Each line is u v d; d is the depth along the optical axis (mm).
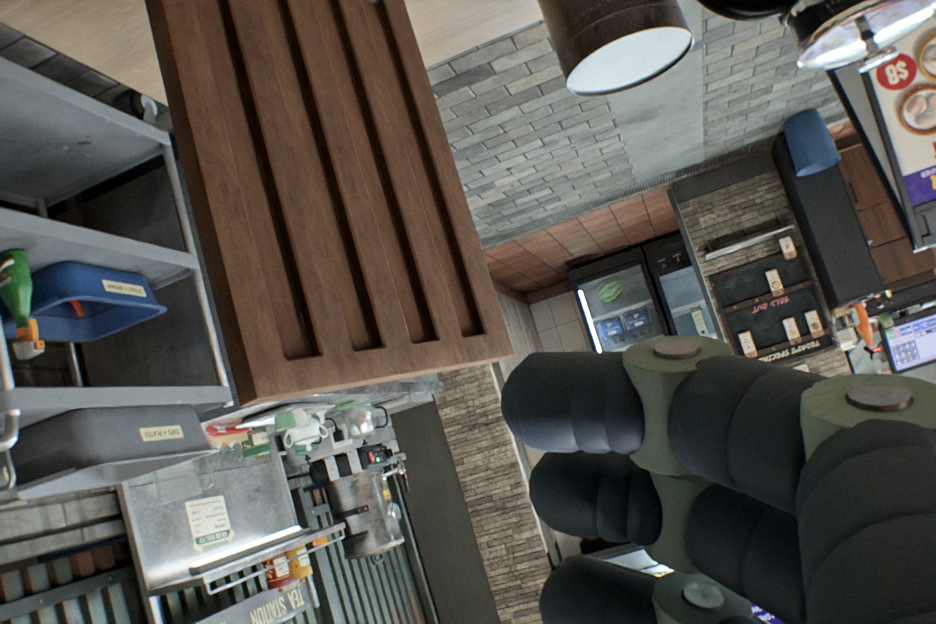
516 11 790
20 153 1909
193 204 478
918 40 2551
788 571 77
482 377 4982
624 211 5066
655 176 4456
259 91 524
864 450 58
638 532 93
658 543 93
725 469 75
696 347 84
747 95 3554
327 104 568
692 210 4698
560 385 86
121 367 2260
